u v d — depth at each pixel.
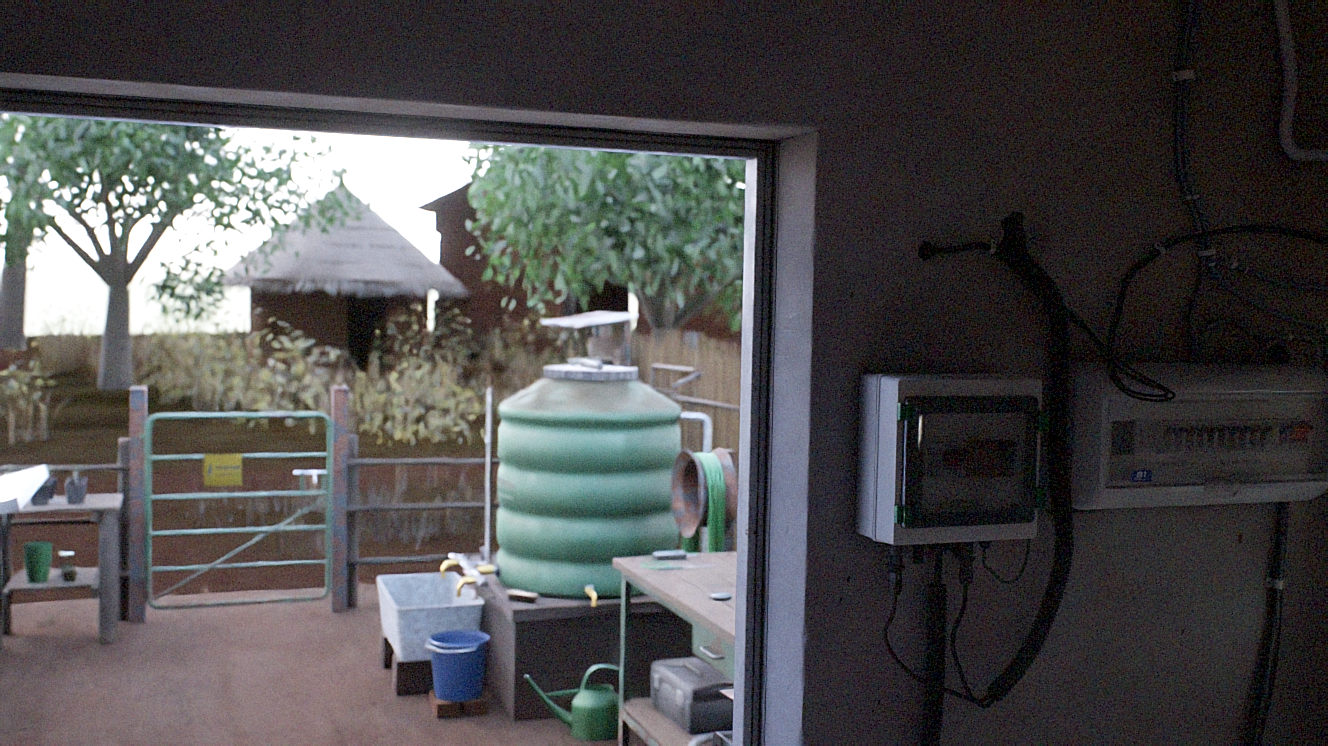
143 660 6.488
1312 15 1.871
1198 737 1.872
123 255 21.204
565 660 5.720
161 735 5.395
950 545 1.659
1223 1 1.814
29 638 6.854
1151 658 1.835
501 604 5.811
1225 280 1.842
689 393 6.518
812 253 1.626
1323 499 1.926
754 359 1.741
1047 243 1.737
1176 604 1.843
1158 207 1.796
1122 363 1.669
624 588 5.206
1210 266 1.813
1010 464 1.629
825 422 1.639
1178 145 1.789
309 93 1.406
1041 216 1.731
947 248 1.667
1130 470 1.721
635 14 1.524
